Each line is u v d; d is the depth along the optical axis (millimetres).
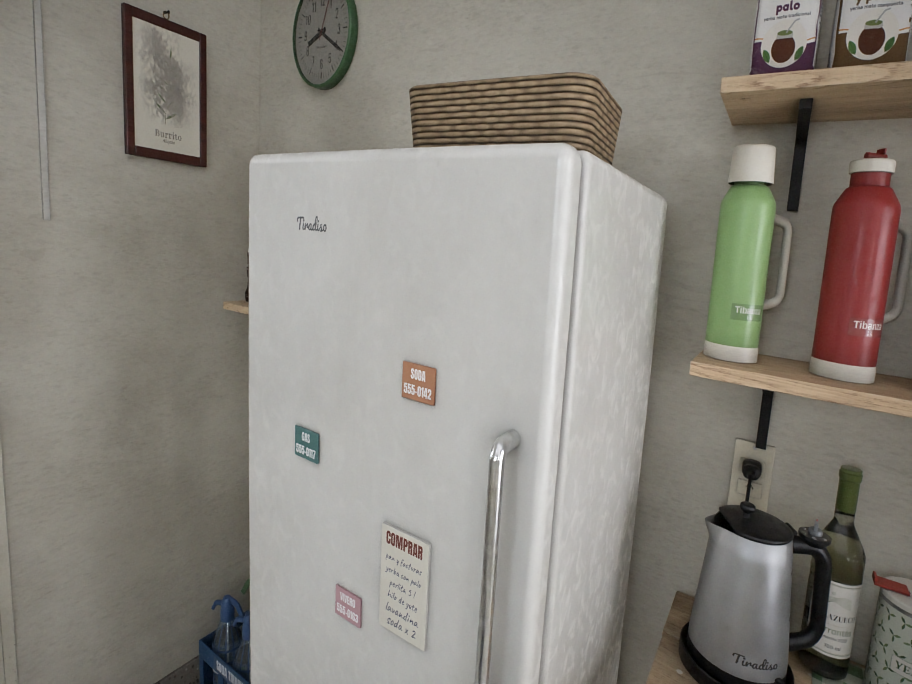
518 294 599
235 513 1877
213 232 1683
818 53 912
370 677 790
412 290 684
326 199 760
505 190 598
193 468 1717
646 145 1087
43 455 1348
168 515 1660
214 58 1617
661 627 1148
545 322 583
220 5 1612
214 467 1784
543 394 593
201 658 1721
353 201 731
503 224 603
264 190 838
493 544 590
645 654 1173
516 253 596
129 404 1519
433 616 709
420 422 695
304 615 869
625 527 1007
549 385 591
